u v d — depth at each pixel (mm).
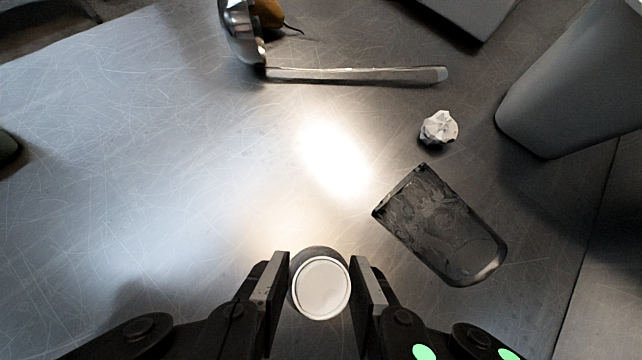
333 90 268
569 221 250
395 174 238
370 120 260
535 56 360
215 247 187
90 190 189
